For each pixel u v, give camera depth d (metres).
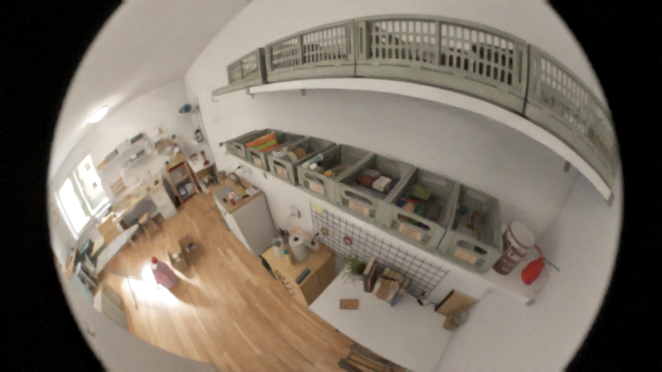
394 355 0.725
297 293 1.373
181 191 2.897
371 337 0.837
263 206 1.804
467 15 0.230
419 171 0.611
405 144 0.638
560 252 0.214
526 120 0.158
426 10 0.300
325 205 0.634
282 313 1.522
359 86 0.336
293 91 0.839
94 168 1.070
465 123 0.452
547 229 0.337
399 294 0.870
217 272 1.839
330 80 0.368
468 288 0.731
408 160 0.664
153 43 0.443
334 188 0.567
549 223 0.326
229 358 1.037
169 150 2.606
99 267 0.587
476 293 0.704
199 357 0.937
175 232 2.317
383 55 0.349
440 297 0.907
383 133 0.674
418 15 0.174
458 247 0.375
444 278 0.820
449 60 0.207
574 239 0.155
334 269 1.550
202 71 1.478
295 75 0.411
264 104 1.044
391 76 0.278
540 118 0.132
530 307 0.256
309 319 1.485
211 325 1.284
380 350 0.763
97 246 1.081
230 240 2.270
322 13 0.493
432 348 0.711
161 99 2.012
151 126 2.060
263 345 1.225
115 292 0.923
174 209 2.631
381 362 0.845
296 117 0.928
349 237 1.186
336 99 0.719
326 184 0.580
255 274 1.874
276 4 0.547
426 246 0.437
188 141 2.917
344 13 0.454
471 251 0.355
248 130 1.349
